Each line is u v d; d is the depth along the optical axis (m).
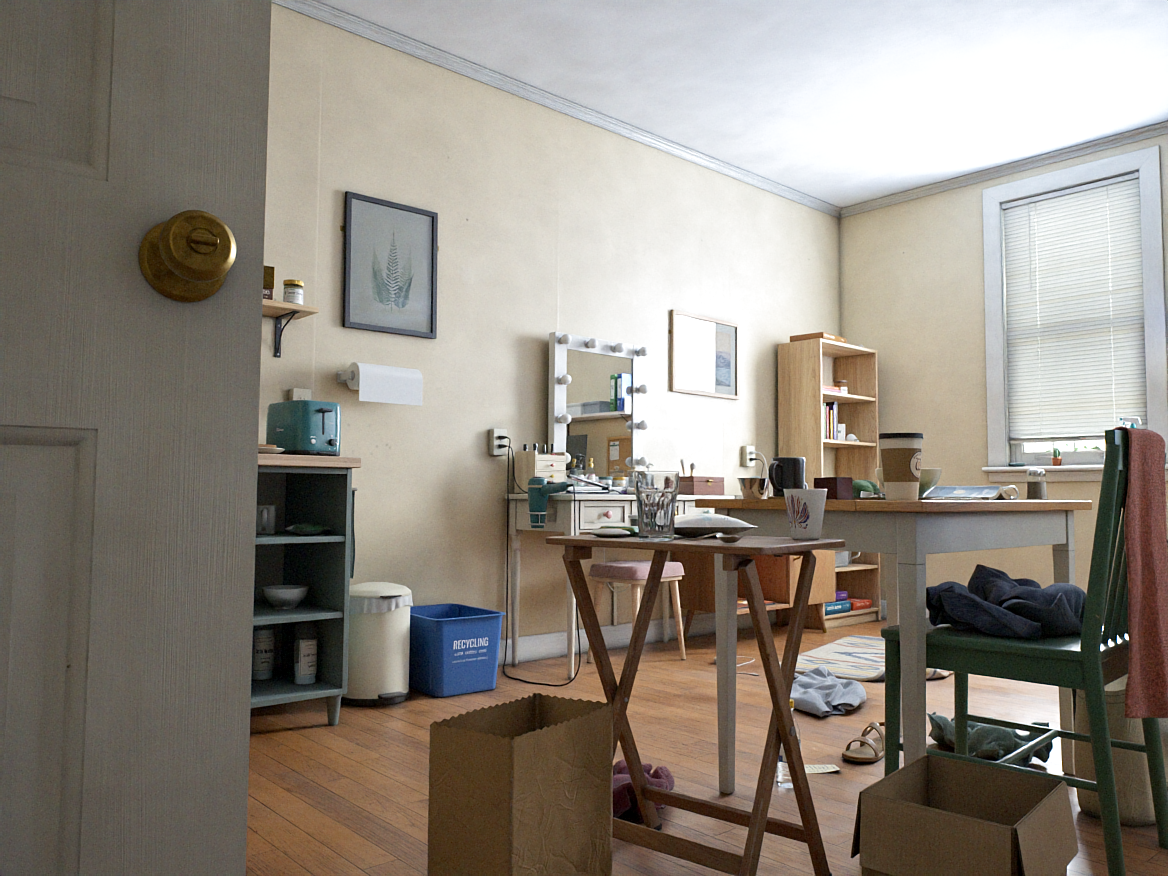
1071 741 2.406
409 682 3.422
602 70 3.971
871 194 5.569
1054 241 4.897
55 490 0.660
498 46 3.765
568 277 4.287
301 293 3.235
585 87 4.137
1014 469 4.920
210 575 0.712
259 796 2.191
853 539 1.994
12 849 0.632
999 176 5.112
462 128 3.911
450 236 3.845
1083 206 4.796
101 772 0.662
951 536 1.996
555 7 3.461
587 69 3.962
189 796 0.696
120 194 0.688
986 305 5.119
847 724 2.928
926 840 1.457
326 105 3.485
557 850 1.503
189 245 0.654
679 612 4.063
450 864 1.474
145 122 0.701
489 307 3.967
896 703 1.951
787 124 4.532
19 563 0.642
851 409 5.619
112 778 0.666
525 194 4.131
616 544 1.665
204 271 0.660
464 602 3.814
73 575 0.663
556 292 4.231
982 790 1.698
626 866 1.793
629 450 4.399
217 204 0.729
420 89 3.776
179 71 0.717
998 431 5.036
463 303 3.875
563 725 1.529
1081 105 4.289
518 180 4.107
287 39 3.390
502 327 4.010
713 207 5.037
